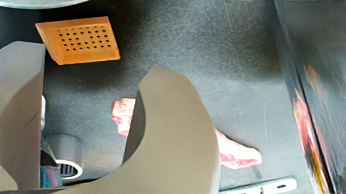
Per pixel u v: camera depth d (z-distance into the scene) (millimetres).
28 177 123
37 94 115
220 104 272
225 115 284
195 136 118
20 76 105
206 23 212
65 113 235
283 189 415
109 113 247
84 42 195
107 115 248
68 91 220
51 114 231
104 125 255
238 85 261
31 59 117
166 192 94
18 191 72
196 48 224
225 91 262
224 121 290
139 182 92
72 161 243
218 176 108
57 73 207
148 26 201
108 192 85
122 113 236
